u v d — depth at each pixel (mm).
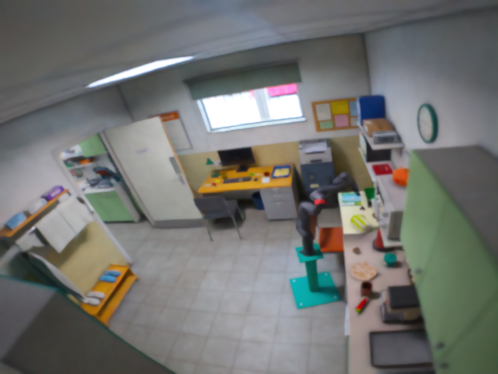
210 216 3701
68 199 2535
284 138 3815
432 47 1183
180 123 3962
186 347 2363
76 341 1061
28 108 1623
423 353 1145
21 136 2282
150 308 2916
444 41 1033
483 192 701
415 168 1031
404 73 1758
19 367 754
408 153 2051
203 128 3959
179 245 3947
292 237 3588
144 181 3890
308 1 494
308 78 3207
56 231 2330
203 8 403
